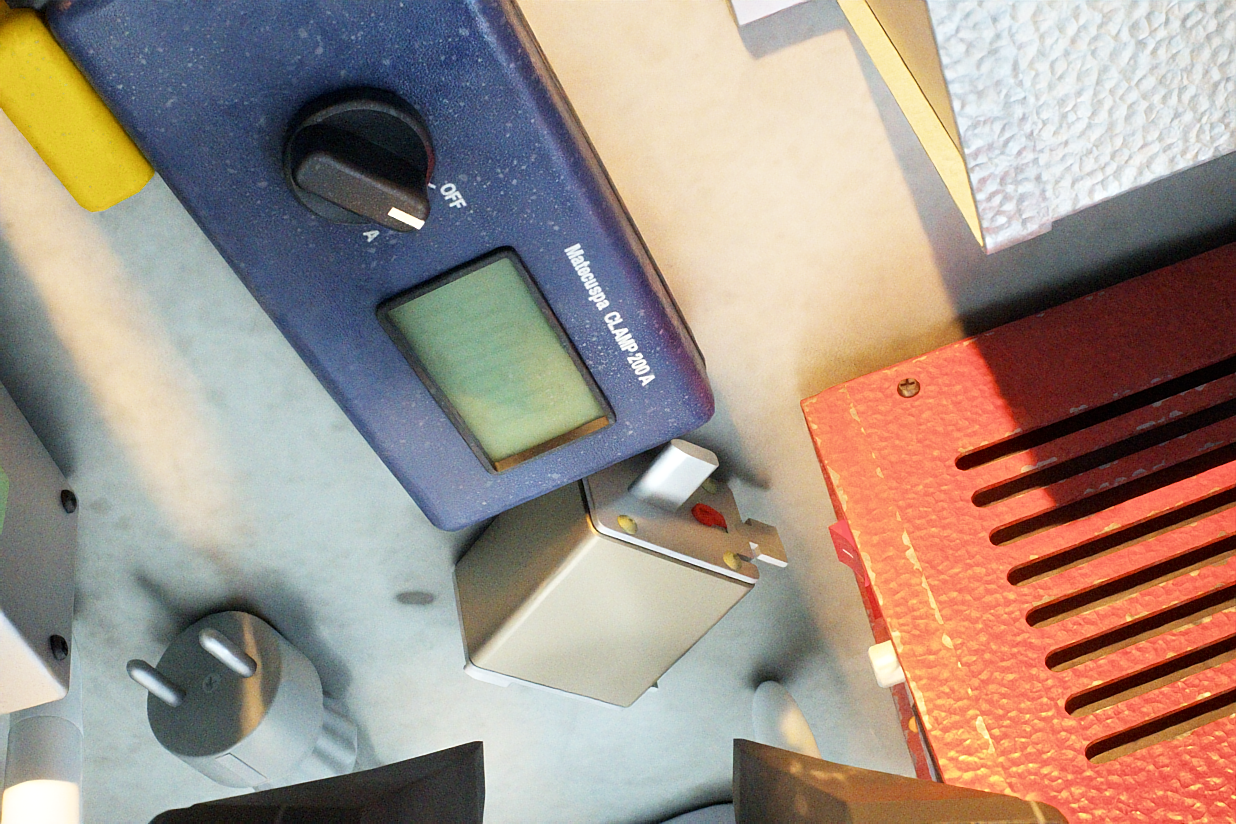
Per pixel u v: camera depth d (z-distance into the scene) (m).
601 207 0.268
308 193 0.247
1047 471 0.310
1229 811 0.245
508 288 0.276
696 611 0.343
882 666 0.352
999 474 0.305
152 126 0.238
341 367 0.279
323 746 0.364
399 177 0.242
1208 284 0.319
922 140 0.240
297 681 0.347
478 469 0.303
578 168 0.261
